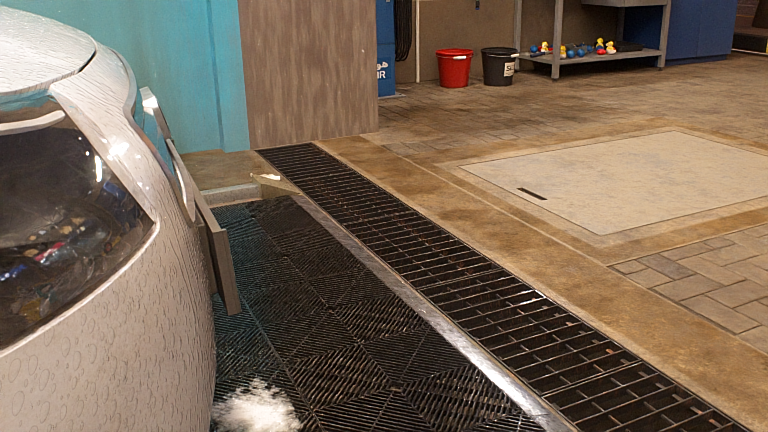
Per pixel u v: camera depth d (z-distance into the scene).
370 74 3.665
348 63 3.592
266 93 3.453
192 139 3.464
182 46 3.302
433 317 1.821
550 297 1.933
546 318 1.929
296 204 2.658
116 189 0.638
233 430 1.387
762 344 1.669
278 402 1.473
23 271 0.546
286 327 1.777
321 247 2.262
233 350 1.679
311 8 3.416
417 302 1.904
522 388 1.524
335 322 1.794
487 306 1.919
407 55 4.698
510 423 1.388
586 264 2.130
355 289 1.973
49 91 0.641
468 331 1.777
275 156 3.376
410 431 1.379
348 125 3.703
